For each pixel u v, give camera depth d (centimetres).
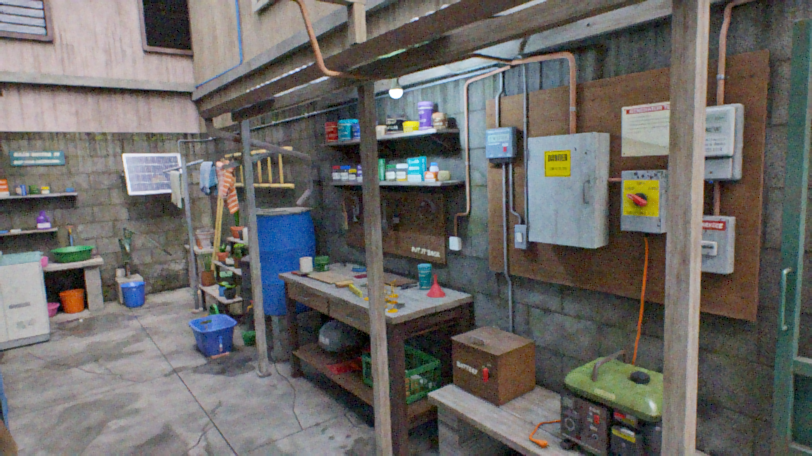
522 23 142.8
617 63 202.7
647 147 193.0
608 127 205.1
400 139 327.4
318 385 359.7
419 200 314.9
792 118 110.5
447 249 301.1
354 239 386.2
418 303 273.8
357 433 292.3
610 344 219.2
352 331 369.0
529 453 198.6
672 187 118.3
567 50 220.6
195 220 693.8
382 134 321.9
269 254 402.2
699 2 109.7
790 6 155.6
